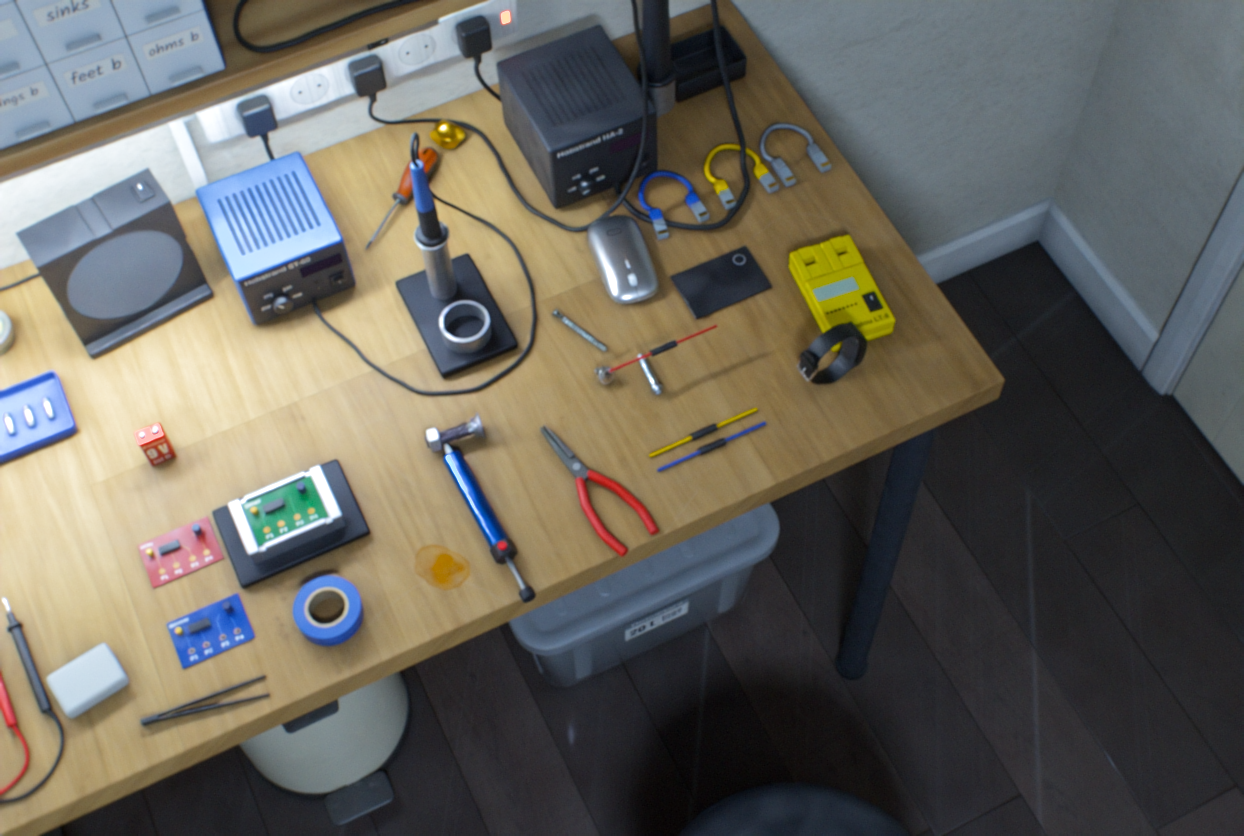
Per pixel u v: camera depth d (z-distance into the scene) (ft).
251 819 7.287
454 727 7.498
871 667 7.622
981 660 7.632
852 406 5.103
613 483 4.936
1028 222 8.674
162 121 4.439
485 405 5.124
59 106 4.226
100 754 4.548
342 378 5.185
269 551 4.784
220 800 7.334
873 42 6.729
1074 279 8.703
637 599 6.936
